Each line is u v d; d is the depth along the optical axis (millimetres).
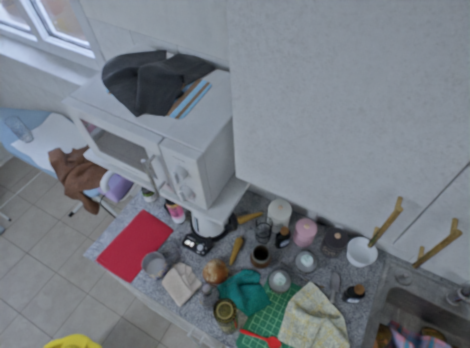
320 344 1099
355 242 1299
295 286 1221
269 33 452
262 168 723
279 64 484
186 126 791
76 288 2112
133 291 1544
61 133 1773
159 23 980
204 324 1150
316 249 1312
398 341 1192
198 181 801
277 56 475
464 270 633
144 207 1451
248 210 1430
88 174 1574
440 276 1235
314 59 448
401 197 564
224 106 833
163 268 1211
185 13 900
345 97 469
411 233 630
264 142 647
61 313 2020
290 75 489
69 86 1622
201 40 946
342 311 1166
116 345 1904
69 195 1563
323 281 1233
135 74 908
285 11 416
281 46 459
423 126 441
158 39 1036
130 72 900
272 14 428
